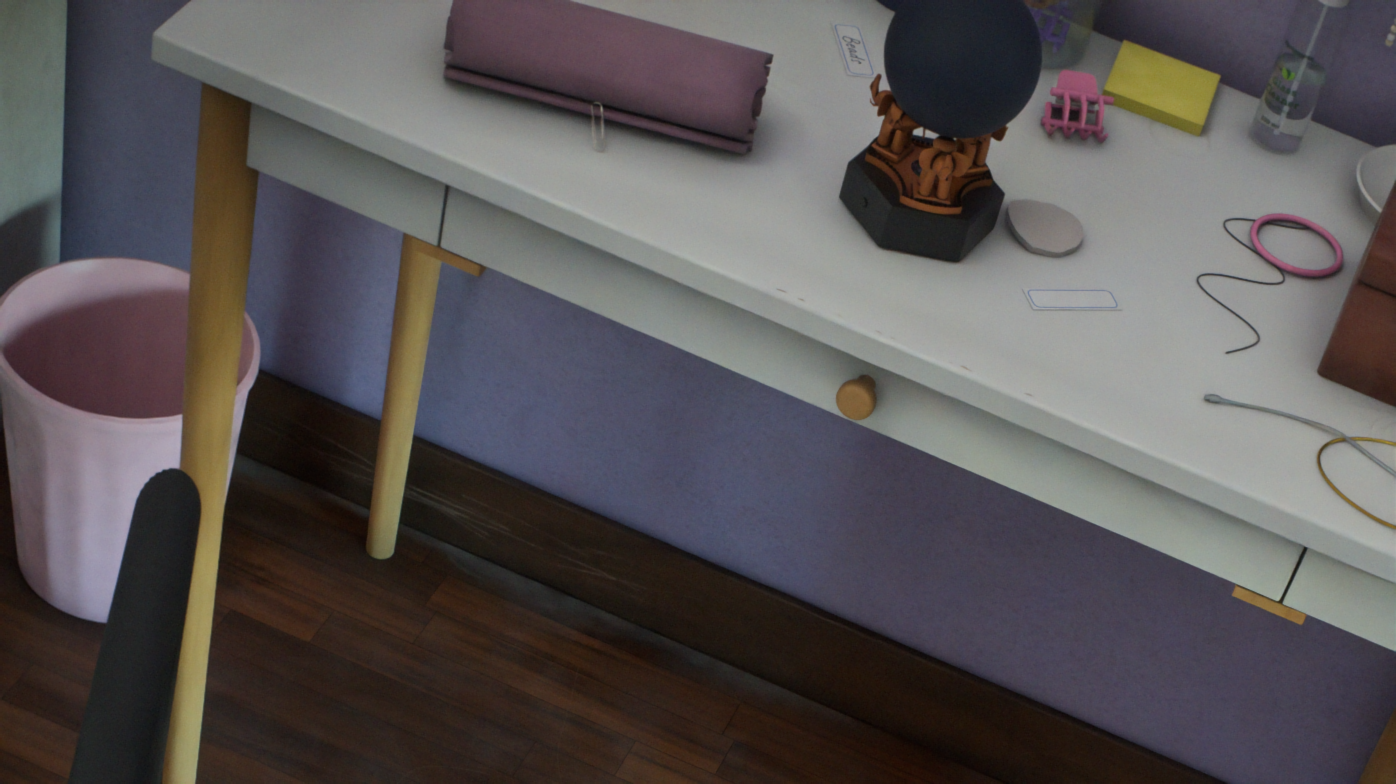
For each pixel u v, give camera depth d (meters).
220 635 2.415
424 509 2.549
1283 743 2.412
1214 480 1.686
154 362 2.408
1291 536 1.693
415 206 1.788
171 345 2.394
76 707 2.318
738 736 2.488
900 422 1.770
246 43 1.746
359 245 2.392
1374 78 1.993
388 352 2.458
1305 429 1.744
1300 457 1.722
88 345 2.383
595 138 1.760
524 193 1.716
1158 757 2.458
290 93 1.725
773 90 1.860
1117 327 1.770
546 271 1.784
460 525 2.547
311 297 2.446
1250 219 1.895
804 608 2.478
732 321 1.762
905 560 2.418
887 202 1.745
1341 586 1.742
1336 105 2.016
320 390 2.513
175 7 2.294
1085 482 1.753
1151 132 1.944
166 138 2.385
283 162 1.800
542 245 1.772
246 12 1.770
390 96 1.745
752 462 2.404
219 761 2.316
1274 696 2.382
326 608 2.470
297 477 2.578
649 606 2.535
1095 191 1.873
